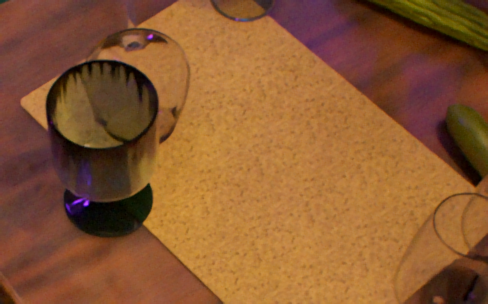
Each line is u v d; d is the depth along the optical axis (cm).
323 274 118.7
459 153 126.1
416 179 124.1
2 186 124.1
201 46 132.6
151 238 121.1
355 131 127.0
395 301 117.2
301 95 129.3
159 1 136.2
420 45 133.1
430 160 125.2
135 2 136.1
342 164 125.0
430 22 132.0
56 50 132.8
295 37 133.7
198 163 125.1
